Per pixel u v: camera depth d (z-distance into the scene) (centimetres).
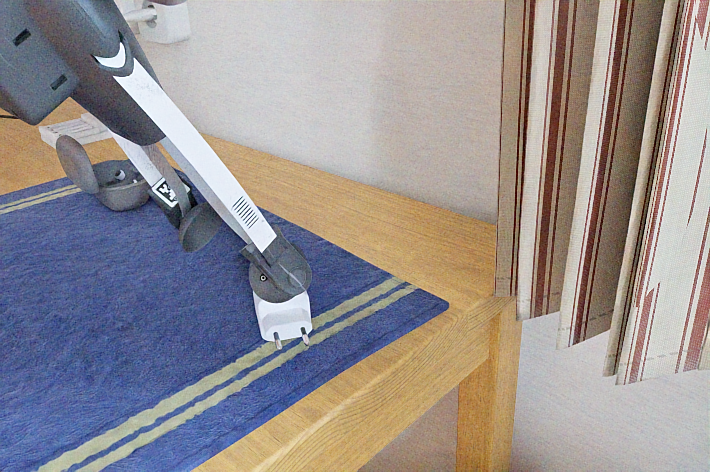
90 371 45.5
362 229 64.4
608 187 38.5
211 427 40.1
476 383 65.6
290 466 39.6
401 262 58.2
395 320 49.5
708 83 32.0
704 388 59.1
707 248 36.8
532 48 37.7
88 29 27.5
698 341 39.7
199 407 41.7
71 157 65.0
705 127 33.1
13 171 83.9
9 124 103.5
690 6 29.6
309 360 45.6
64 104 113.0
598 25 33.4
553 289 45.9
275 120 88.2
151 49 103.4
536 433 75.8
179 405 42.0
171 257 60.1
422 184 74.0
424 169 72.9
